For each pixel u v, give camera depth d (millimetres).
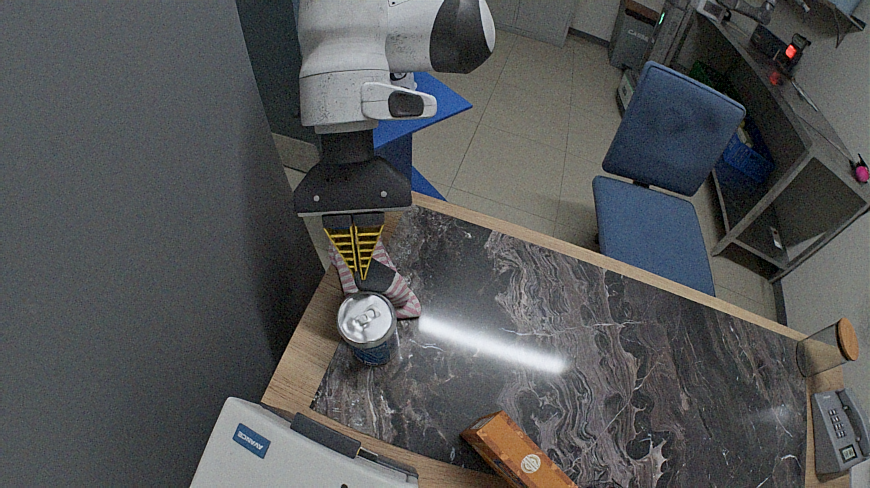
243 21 950
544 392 451
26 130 107
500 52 2362
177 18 203
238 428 251
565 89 2148
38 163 125
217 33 258
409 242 576
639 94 815
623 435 408
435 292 531
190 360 365
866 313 616
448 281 542
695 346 483
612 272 562
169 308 314
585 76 2295
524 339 495
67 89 130
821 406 347
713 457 363
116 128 191
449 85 2053
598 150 1822
